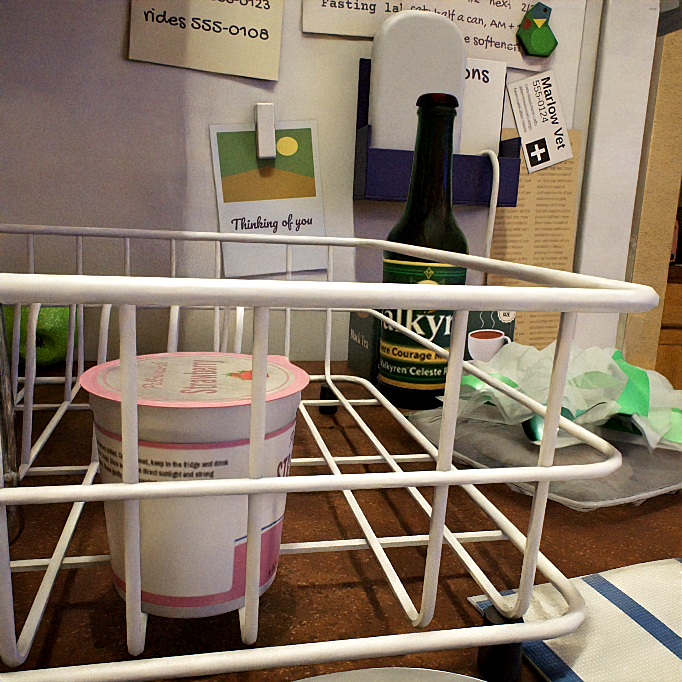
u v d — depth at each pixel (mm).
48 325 532
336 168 634
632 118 690
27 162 576
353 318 599
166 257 616
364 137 598
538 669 208
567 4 652
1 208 578
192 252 620
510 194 624
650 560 286
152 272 616
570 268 706
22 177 577
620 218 710
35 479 338
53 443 389
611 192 702
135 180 597
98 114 580
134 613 166
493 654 203
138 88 583
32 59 561
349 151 634
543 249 696
